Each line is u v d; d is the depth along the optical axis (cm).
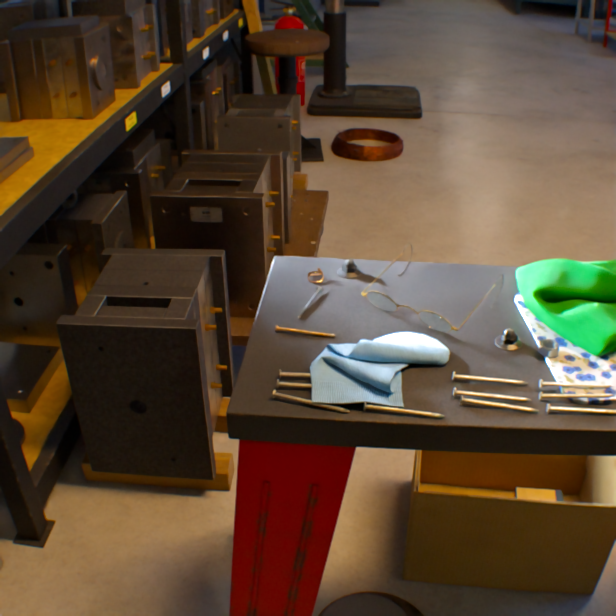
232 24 272.6
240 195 150.9
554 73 441.7
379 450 149.3
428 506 109.7
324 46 275.0
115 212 174.0
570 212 251.9
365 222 244.2
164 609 115.4
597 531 106.9
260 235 154.3
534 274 83.4
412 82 410.3
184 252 140.4
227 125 236.1
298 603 77.5
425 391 69.9
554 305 79.8
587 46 531.0
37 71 157.3
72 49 153.9
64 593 117.3
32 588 117.8
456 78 420.7
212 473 134.5
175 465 134.2
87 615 113.6
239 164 166.9
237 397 69.5
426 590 118.4
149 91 181.4
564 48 518.0
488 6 700.0
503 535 110.4
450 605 115.5
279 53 268.2
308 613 78.0
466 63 457.8
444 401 68.6
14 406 143.7
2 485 119.7
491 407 67.6
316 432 67.6
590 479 124.7
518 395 69.0
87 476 140.8
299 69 354.4
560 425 65.0
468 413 67.0
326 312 82.5
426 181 276.1
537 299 79.0
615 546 124.1
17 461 118.2
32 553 124.7
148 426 129.5
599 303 78.1
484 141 318.4
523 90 400.2
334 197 262.8
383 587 119.3
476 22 606.3
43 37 152.8
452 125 338.4
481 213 250.5
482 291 86.2
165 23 216.6
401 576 121.2
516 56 483.1
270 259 181.2
